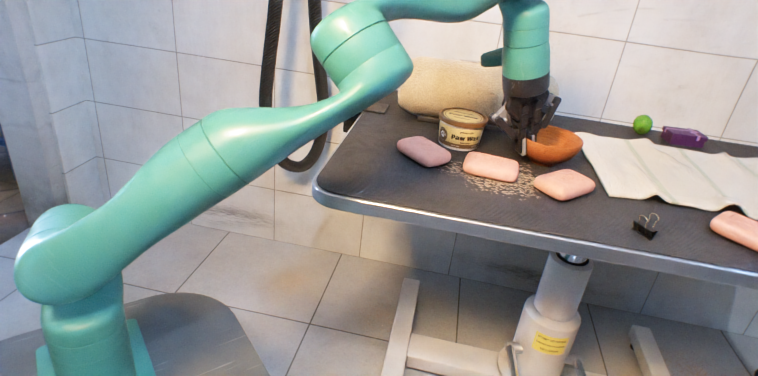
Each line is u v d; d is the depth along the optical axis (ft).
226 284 4.705
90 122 5.194
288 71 4.519
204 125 1.758
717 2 3.636
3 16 4.126
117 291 2.080
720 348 4.623
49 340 1.943
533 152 2.831
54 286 1.742
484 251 4.974
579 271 3.248
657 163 3.134
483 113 3.324
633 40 3.857
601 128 3.715
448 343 4.058
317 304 4.582
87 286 1.798
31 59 4.382
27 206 5.053
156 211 1.748
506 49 2.494
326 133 4.528
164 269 4.809
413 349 3.958
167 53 4.672
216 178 1.753
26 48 4.315
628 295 4.881
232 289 4.650
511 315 4.732
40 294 1.744
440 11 2.000
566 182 2.549
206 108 4.855
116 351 2.081
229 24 4.429
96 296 2.024
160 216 1.762
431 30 4.116
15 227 5.158
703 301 4.751
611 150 3.269
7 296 4.274
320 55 1.807
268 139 1.747
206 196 1.783
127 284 4.565
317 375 3.865
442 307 4.727
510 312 4.770
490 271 5.067
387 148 2.938
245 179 1.818
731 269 2.149
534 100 2.675
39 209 5.039
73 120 4.958
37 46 4.381
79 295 1.810
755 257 2.243
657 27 3.784
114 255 1.773
